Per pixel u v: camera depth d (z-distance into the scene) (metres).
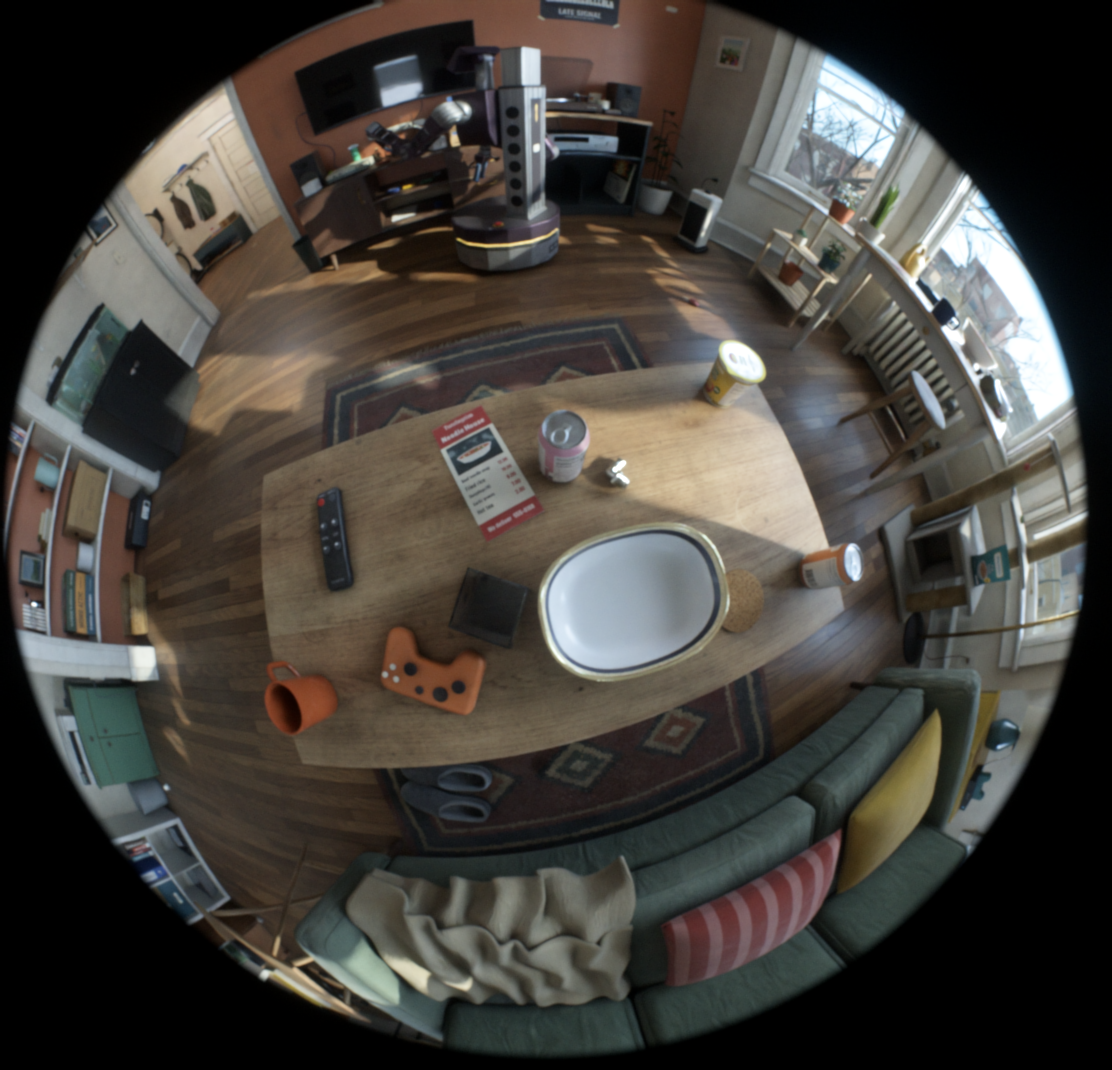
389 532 0.457
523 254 1.130
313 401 1.045
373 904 0.250
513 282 1.214
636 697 0.397
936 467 0.897
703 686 0.398
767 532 0.461
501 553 0.451
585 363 1.067
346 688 0.390
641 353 1.088
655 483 0.481
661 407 0.519
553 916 0.270
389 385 1.045
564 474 0.431
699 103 0.637
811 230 0.940
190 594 0.813
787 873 0.214
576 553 0.400
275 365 1.121
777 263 1.304
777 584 0.437
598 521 0.464
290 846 0.534
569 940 0.220
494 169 1.032
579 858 0.477
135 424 0.621
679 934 0.180
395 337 1.124
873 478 0.970
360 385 1.050
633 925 0.249
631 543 0.426
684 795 0.682
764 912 0.156
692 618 0.405
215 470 0.970
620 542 0.421
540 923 0.255
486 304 1.168
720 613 0.372
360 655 0.406
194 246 1.441
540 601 0.374
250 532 0.897
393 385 1.045
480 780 0.695
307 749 0.353
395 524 0.461
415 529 0.459
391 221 1.224
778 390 1.077
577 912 0.268
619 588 0.425
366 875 0.330
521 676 0.405
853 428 1.051
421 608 0.428
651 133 1.016
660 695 0.397
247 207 1.571
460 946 0.188
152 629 0.738
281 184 0.737
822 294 1.258
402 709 0.387
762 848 0.304
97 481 0.472
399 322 1.150
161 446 0.834
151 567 0.828
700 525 0.464
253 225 1.894
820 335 1.226
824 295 1.253
